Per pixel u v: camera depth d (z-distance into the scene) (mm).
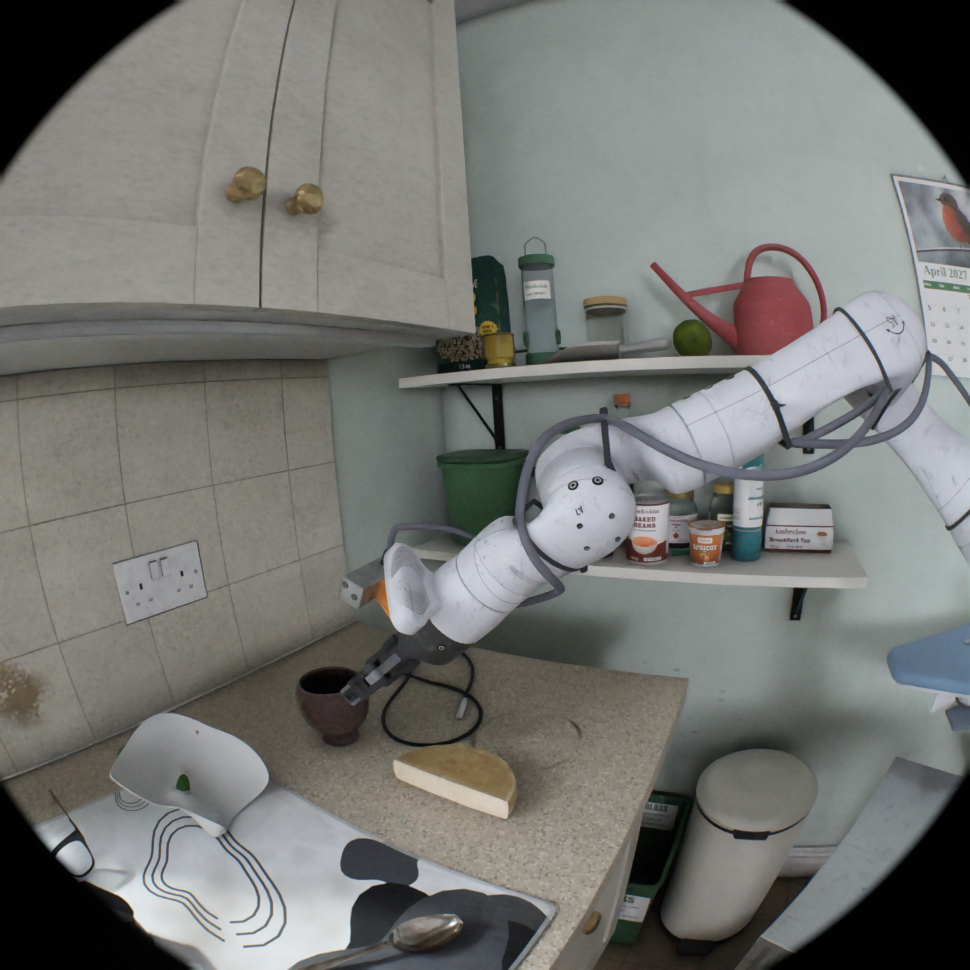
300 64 391
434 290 641
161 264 316
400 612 410
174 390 622
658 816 1053
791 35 615
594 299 905
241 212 376
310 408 857
